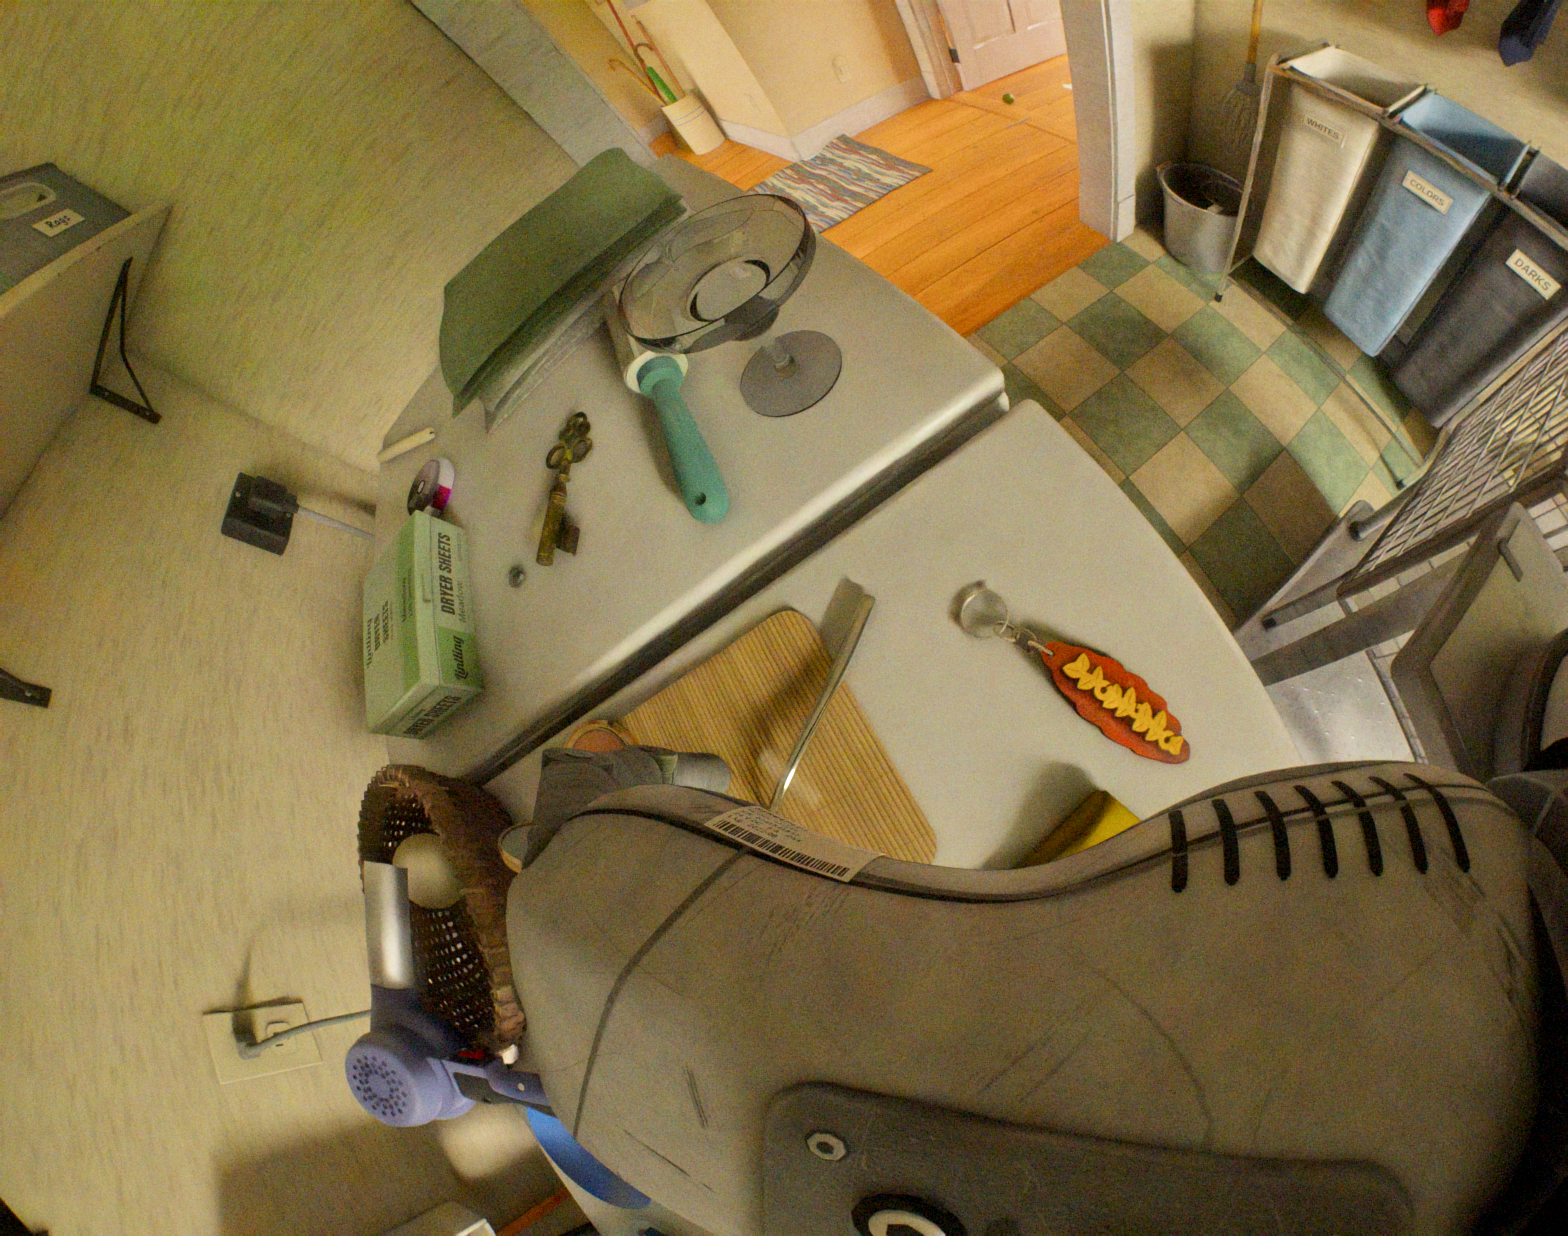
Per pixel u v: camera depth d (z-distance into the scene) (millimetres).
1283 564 780
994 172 1453
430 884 284
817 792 248
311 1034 198
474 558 447
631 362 345
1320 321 791
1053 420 254
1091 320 1153
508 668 380
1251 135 592
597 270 419
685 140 2431
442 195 506
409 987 199
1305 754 559
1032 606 233
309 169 343
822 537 332
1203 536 899
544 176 569
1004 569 244
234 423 505
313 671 501
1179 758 174
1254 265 925
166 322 325
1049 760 207
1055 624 225
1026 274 1275
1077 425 1108
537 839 51
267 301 441
